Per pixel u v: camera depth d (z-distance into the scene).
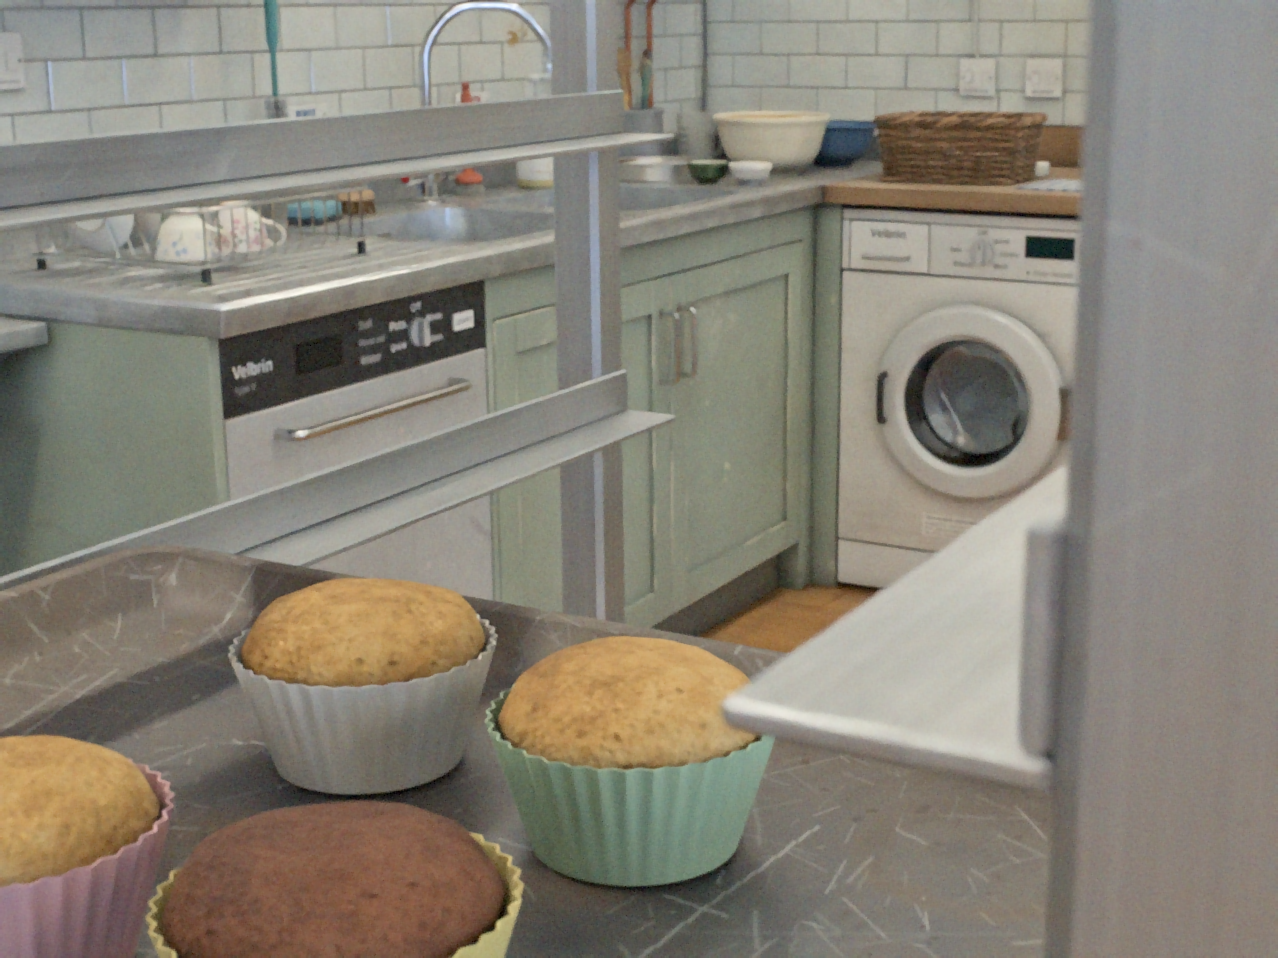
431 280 2.735
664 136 0.852
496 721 0.429
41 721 0.511
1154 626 0.138
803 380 3.985
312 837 0.334
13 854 0.346
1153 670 0.139
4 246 2.810
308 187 0.641
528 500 3.104
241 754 0.487
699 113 4.665
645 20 4.384
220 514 0.661
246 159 0.652
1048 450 3.755
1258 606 0.133
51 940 0.354
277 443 2.524
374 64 3.532
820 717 0.157
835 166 4.284
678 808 0.400
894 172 3.906
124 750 0.491
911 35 4.363
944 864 0.421
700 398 3.599
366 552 2.723
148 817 0.372
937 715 0.157
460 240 3.515
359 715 0.445
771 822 0.444
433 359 2.813
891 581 4.043
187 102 3.120
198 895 0.323
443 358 2.850
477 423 0.794
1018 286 3.748
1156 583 0.137
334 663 0.445
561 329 0.887
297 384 2.546
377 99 3.552
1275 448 0.130
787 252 3.844
